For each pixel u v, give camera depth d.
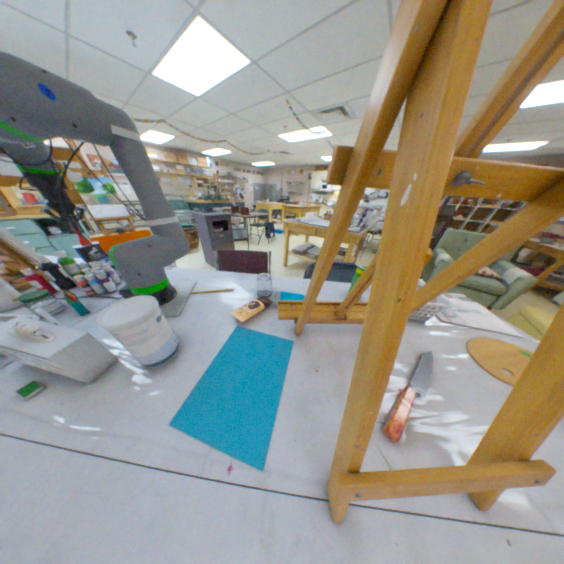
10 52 1.388
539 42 0.113
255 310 0.573
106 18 1.082
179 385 0.363
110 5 1.001
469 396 0.369
